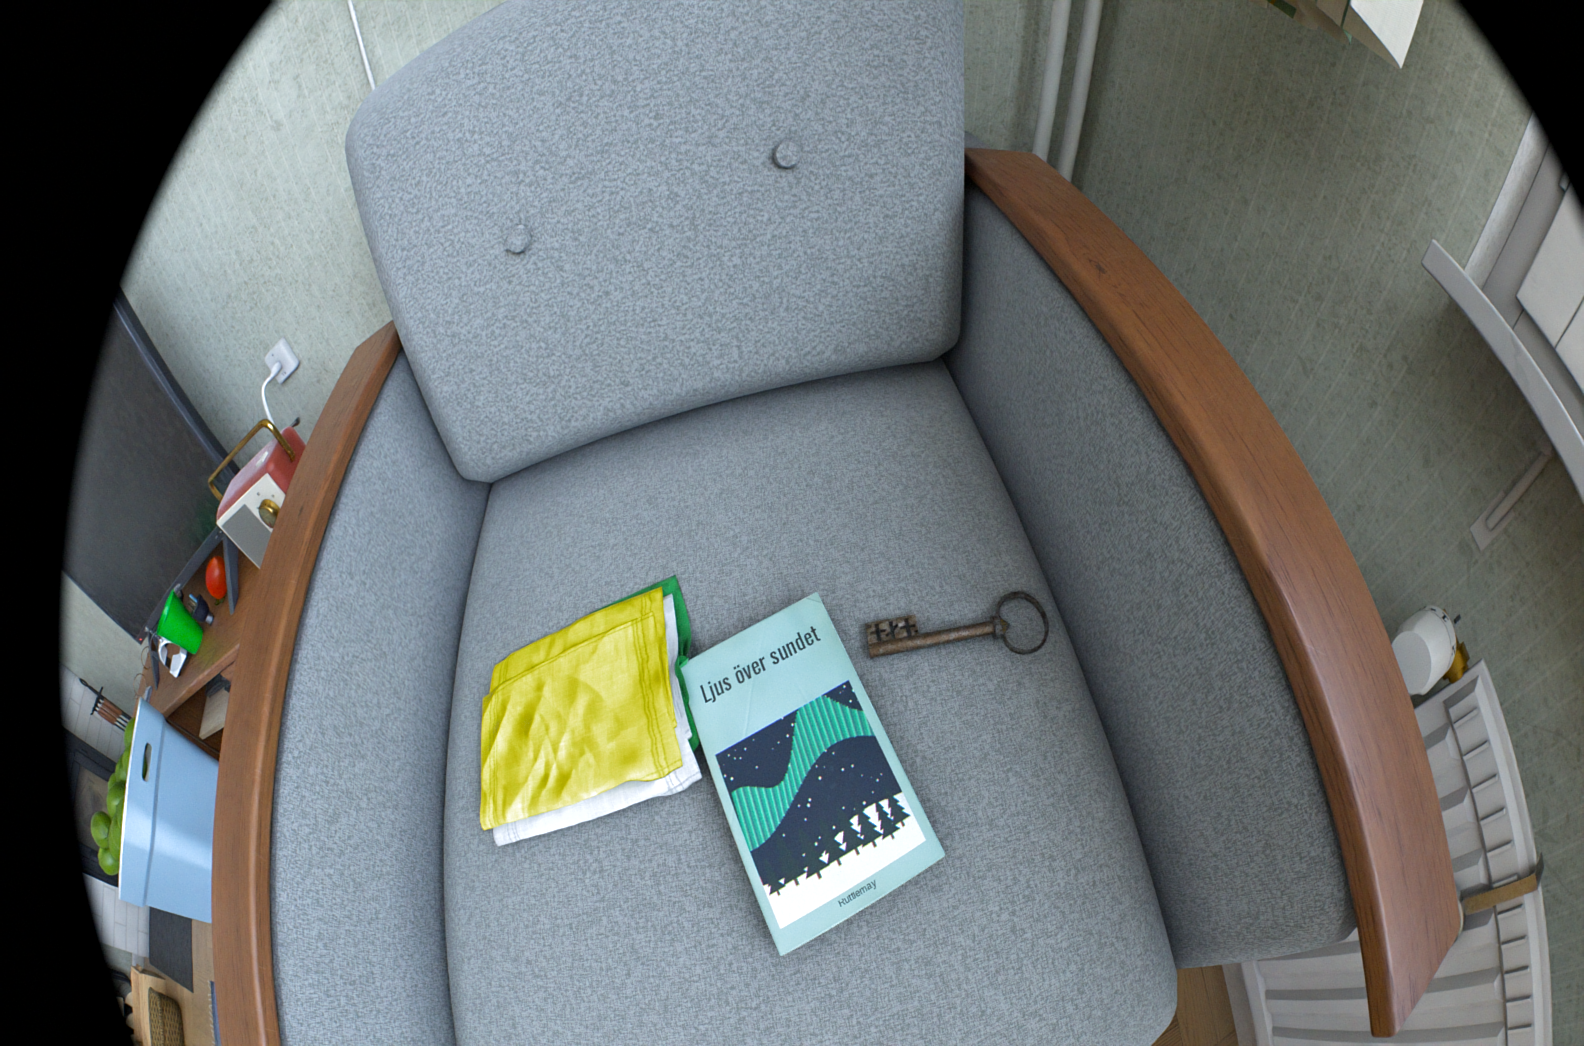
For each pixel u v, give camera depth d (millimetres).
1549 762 112
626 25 186
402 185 186
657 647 331
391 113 140
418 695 309
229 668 332
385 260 217
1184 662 255
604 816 297
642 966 258
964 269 425
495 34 146
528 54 170
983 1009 251
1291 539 185
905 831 280
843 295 382
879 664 343
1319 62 154
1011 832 295
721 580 372
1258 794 202
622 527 396
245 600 350
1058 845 291
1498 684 174
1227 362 236
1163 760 287
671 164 273
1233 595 210
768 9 207
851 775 293
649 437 442
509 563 383
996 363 415
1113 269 267
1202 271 439
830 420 445
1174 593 254
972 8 377
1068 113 470
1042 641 338
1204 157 357
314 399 440
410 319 260
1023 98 491
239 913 94
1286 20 155
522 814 280
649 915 272
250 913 97
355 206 287
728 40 218
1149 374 228
